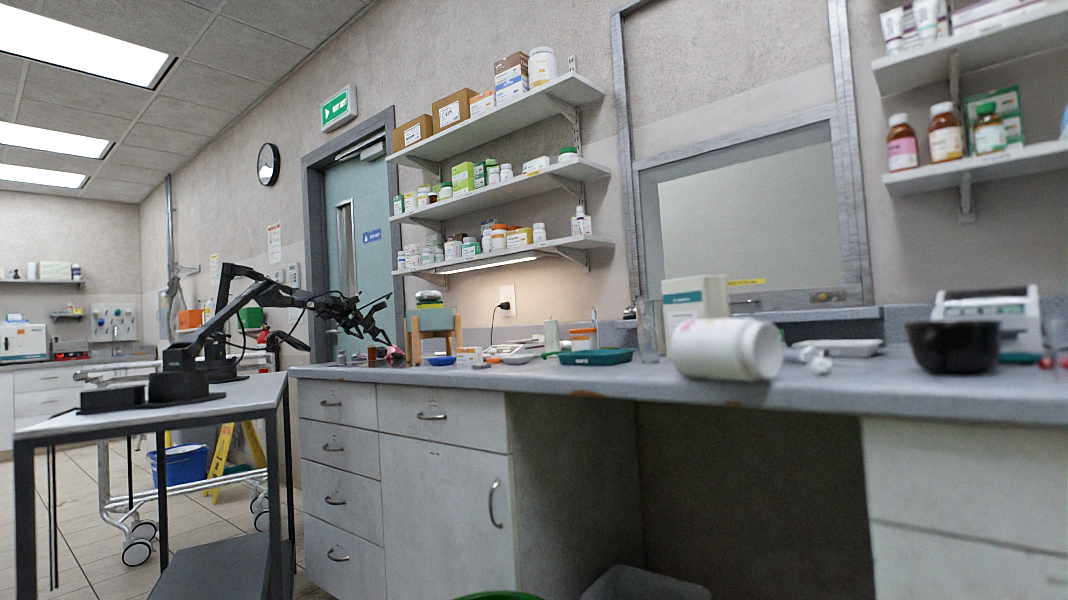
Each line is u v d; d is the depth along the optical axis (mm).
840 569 1232
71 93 3254
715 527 1435
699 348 785
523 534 1149
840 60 1191
